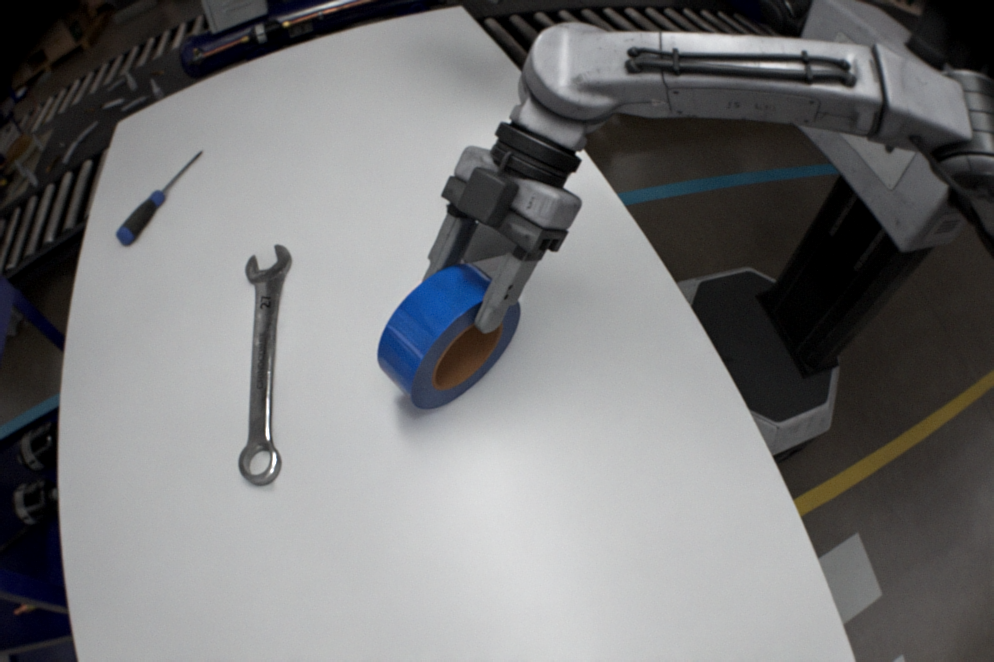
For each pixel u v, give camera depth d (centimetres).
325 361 55.8
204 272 61.4
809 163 182.9
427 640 44.9
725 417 53.4
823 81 25.4
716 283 123.1
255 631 44.6
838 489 127.9
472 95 75.5
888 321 151.1
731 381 55.1
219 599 45.6
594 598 46.4
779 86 26.9
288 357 56.1
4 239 138.1
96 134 160.8
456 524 49.1
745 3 191.4
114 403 53.9
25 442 71.0
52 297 156.6
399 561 47.7
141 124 79.1
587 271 60.6
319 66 81.9
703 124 188.5
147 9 299.4
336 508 49.6
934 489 127.0
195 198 67.6
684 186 171.3
